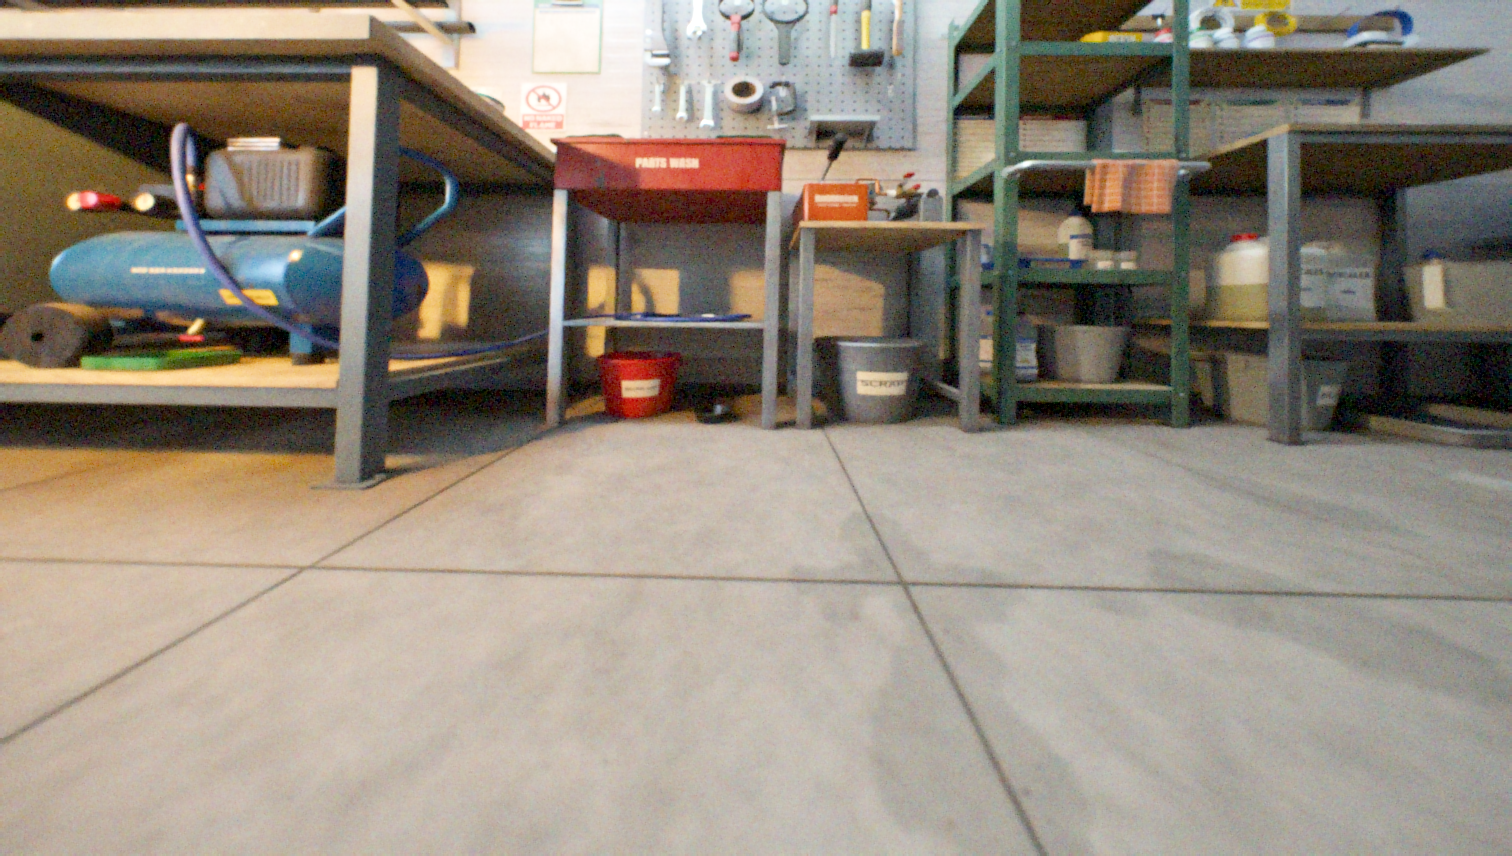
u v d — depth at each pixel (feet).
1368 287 3.116
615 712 0.826
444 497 1.736
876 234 3.010
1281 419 2.628
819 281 3.973
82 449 2.234
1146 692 0.886
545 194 3.884
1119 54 3.027
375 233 1.879
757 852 0.616
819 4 3.965
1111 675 0.926
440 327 4.036
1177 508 1.728
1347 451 2.490
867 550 1.395
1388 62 3.511
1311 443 2.637
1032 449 2.447
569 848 0.618
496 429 2.696
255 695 0.851
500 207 4.050
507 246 4.040
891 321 3.951
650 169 2.800
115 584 1.178
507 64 4.079
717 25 3.980
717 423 2.908
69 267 2.048
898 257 3.963
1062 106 3.932
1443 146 2.836
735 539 1.450
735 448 2.393
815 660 0.955
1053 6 3.445
